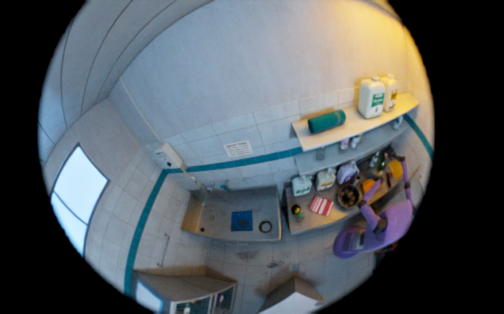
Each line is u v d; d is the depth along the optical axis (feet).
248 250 4.336
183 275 2.375
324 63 1.676
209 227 4.569
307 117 2.384
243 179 4.041
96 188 1.655
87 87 0.982
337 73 1.717
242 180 4.089
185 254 3.324
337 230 3.224
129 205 2.419
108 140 2.408
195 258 3.628
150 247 2.209
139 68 2.012
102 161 2.046
